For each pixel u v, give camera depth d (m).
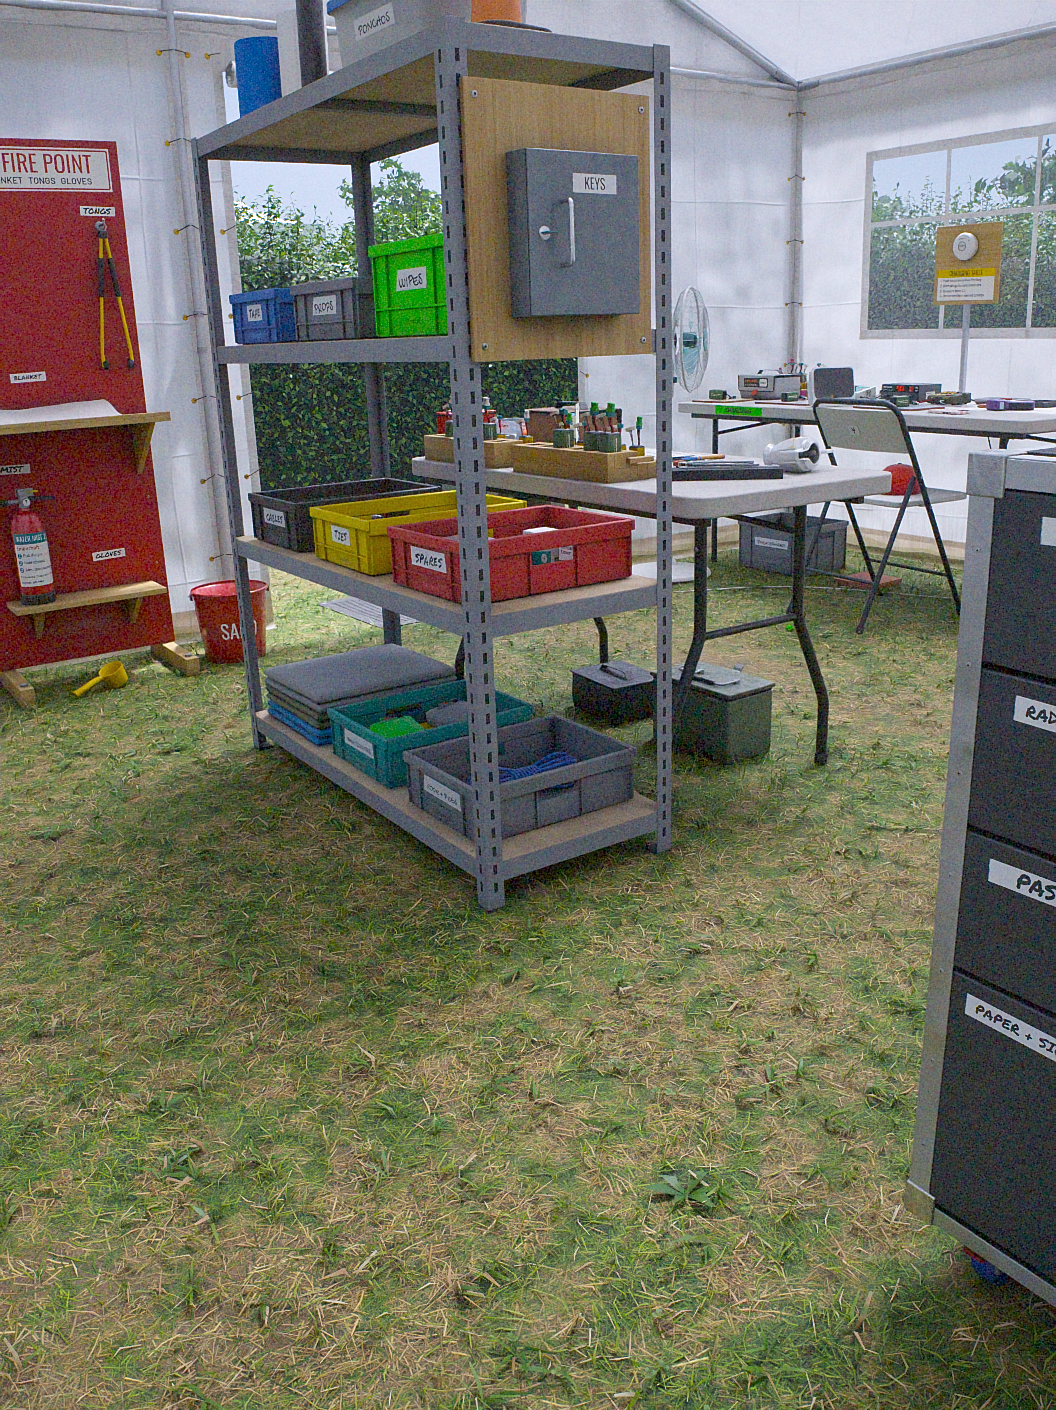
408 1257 1.394
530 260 1.865
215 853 2.538
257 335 2.708
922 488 4.095
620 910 2.230
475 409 1.958
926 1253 1.366
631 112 1.974
